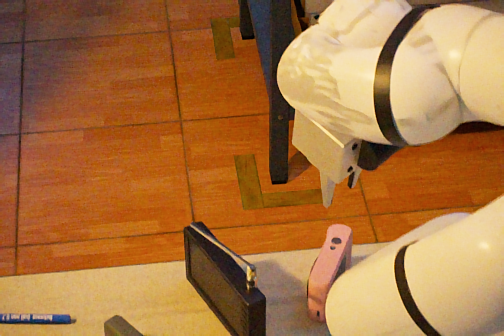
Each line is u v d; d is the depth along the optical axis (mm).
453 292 821
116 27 3371
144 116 3068
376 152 1062
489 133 3007
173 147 2974
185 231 1331
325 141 1063
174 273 1393
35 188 2862
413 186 2859
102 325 1334
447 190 2848
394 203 2815
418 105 875
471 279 803
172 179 2884
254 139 2995
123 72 3211
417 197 2830
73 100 3120
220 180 2880
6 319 1331
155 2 3466
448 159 2933
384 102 883
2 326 1333
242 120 3053
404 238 1016
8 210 2804
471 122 3041
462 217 1027
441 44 884
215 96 3129
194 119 3057
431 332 864
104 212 2797
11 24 3386
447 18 900
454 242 816
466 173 2893
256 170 2904
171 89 3153
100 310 1350
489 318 813
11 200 2831
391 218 2776
